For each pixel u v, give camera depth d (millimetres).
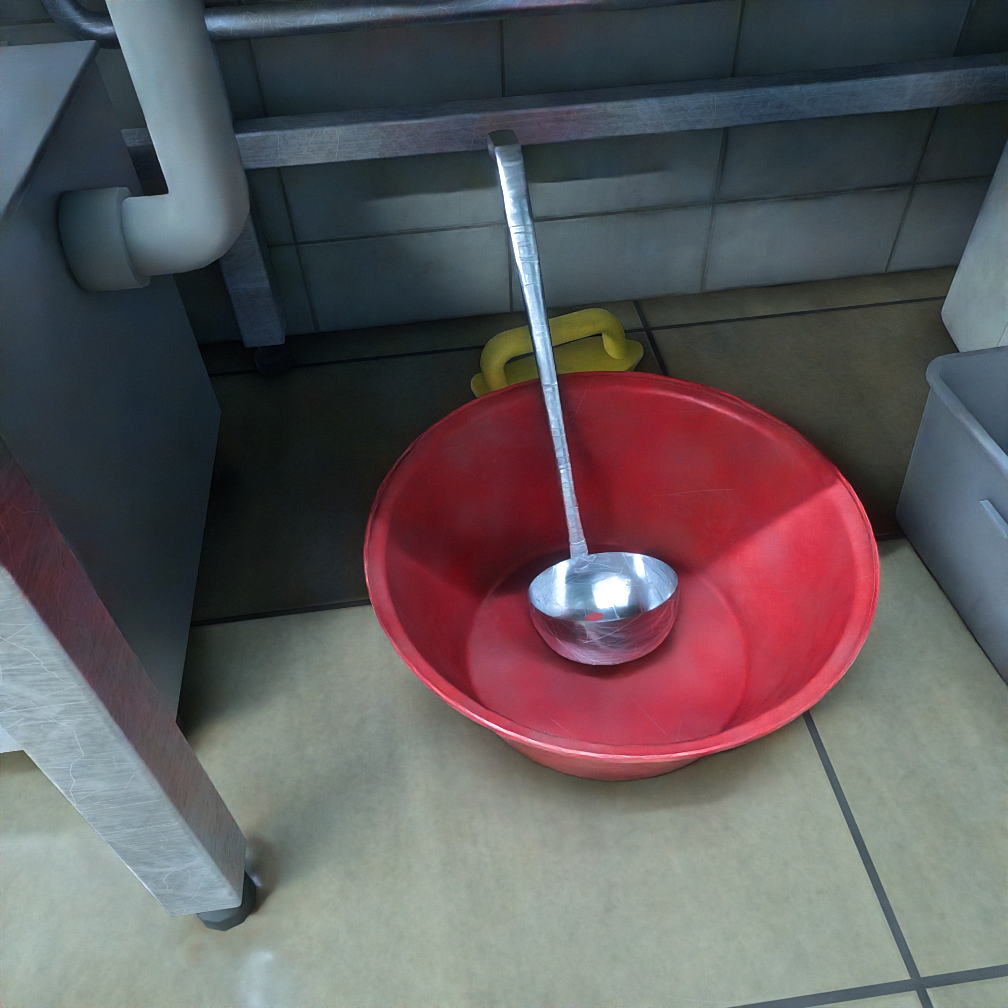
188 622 575
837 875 506
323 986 474
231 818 468
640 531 669
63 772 349
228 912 487
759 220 866
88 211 441
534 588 609
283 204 790
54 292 429
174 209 446
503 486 635
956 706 578
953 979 467
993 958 474
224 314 862
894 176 851
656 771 516
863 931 485
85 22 627
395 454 762
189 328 661
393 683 603
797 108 725
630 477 652
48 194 436
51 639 291
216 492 737
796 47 751
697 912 494
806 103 723
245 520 714
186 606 574
